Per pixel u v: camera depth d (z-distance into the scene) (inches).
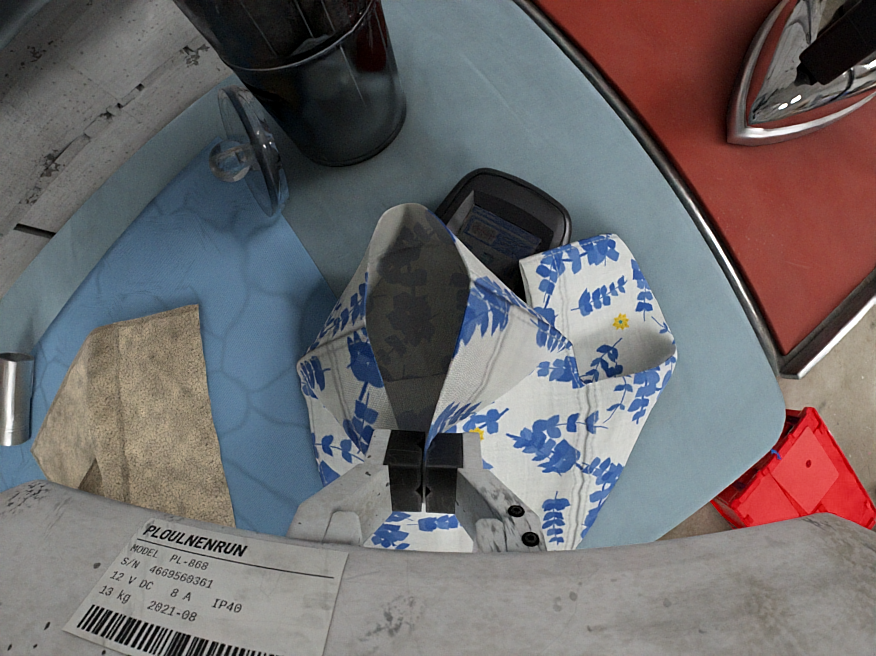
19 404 7.55
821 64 5.46
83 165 13.08
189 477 7.32
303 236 7.79
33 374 8.24
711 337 7.17
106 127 12.41
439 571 2.03
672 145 8.04
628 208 7.39
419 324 6.31
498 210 6.53
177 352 7.51
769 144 7.86
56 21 7.69
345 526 2.65
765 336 7.93
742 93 7.44
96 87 10.63
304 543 2.19
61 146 11.59
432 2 7.86
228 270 7.86
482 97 7.67
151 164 8.18
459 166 7.64
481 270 4.46
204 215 7.97
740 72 7.71
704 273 7.23
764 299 7.76
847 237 7.61
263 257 7.82
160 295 7.97
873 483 38.73
